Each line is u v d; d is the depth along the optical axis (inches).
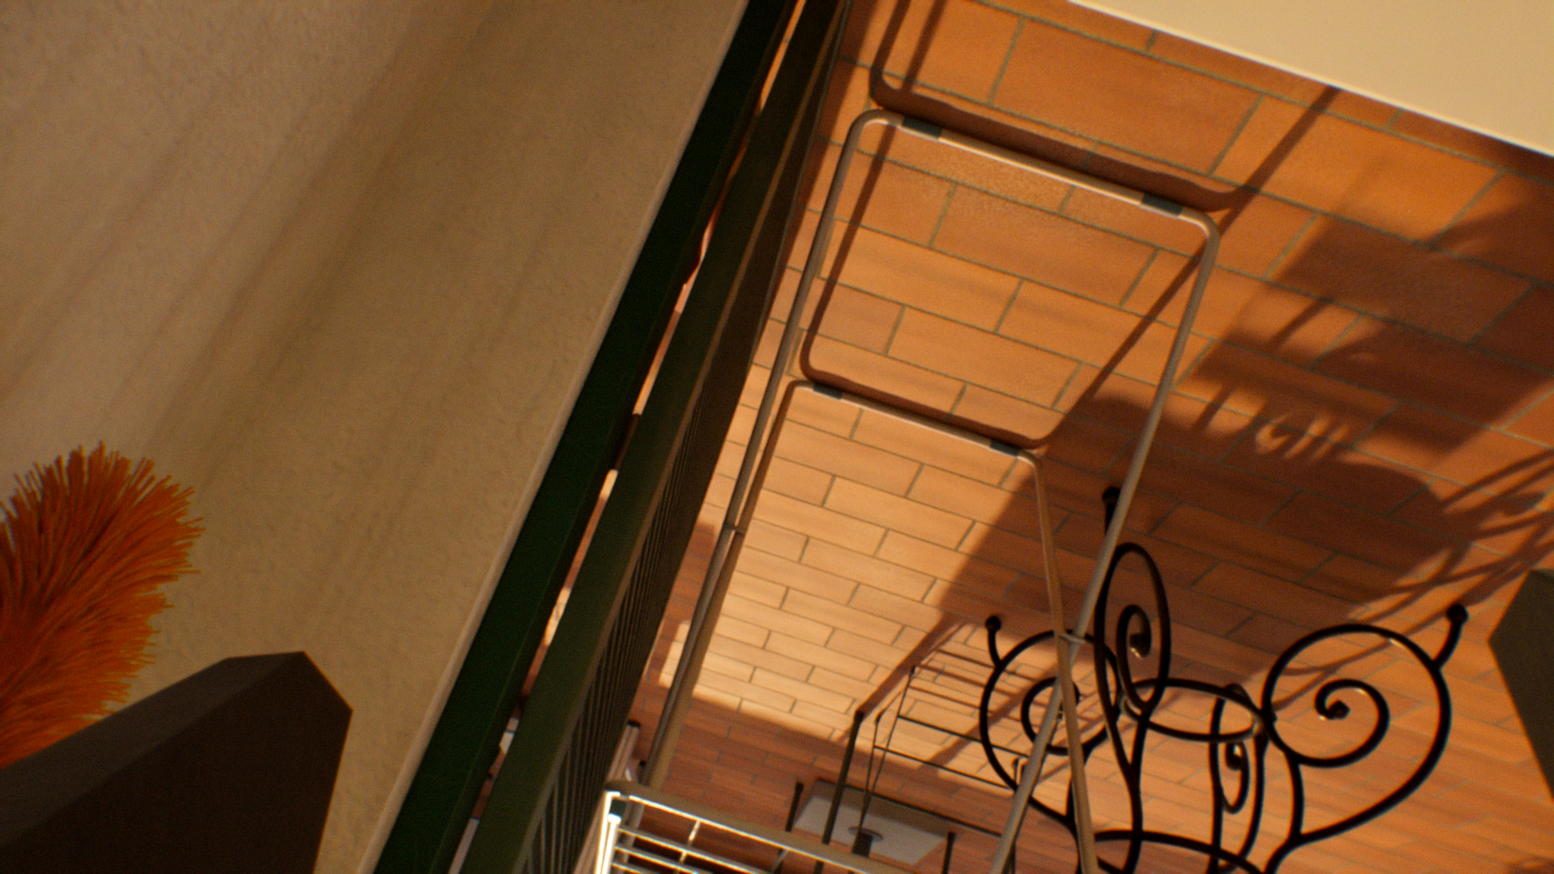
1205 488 81.32
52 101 19.07
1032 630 105.97
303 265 29.81
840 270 72.93
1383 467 74.41
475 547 28.79
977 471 87.22
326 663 27.02
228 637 26.98
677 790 183.23
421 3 31.79
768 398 62.49
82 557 18.71
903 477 90.67
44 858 2.68
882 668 122.23
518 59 36.11
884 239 69.61
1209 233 61.23
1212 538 86.13
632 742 158.05
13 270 19.42
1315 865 135.31
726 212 39.70
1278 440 75.00
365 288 31.67
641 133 35.46
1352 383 68.95
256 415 29.56
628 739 158.53
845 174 61.61
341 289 31.55
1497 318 62.03
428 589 28.15
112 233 21.71
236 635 27.02
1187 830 137.17
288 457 29.17
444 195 33.42
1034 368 75.66
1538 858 117.04
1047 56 56.28
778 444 91.62
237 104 24.47
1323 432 73.21
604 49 36.79
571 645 32.19
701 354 37.02
